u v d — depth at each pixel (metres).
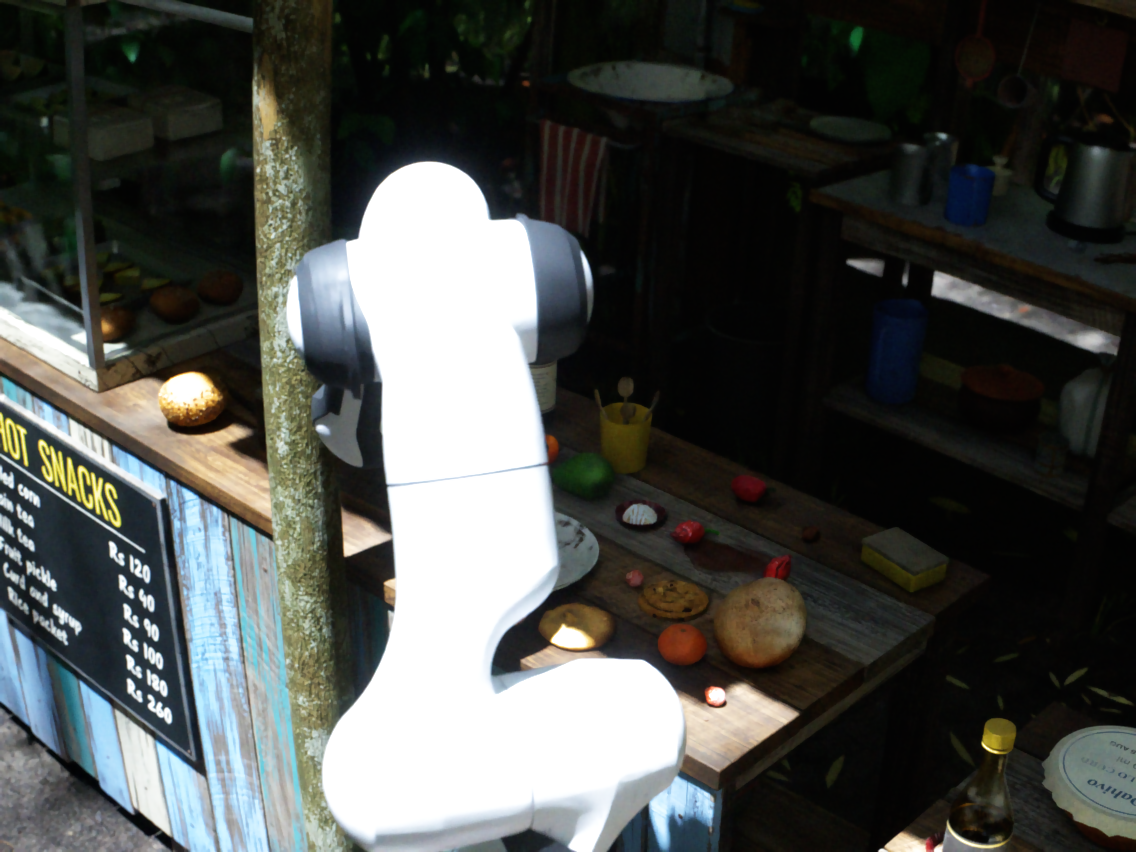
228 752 2.182
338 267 0.998
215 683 2.117
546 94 4.065
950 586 1.951
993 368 3.700
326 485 1.631
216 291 2.232
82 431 2.057
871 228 3.411
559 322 1.061
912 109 6.179
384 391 0.981
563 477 1.973
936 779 3.043
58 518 2.184
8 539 2.328
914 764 2.101
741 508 2.035
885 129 3.761
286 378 1.538
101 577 2.173
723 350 3.851
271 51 1.343
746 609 1.691
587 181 3.814
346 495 1.892
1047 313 5.247
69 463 2.093
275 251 1.459
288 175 1.416
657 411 4.035
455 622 0.979
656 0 4.130
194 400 1.965
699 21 4.069
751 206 4.251
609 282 4.883
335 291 0.993
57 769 2.637
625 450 2.042
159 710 2.235
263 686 2.039
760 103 4.022
